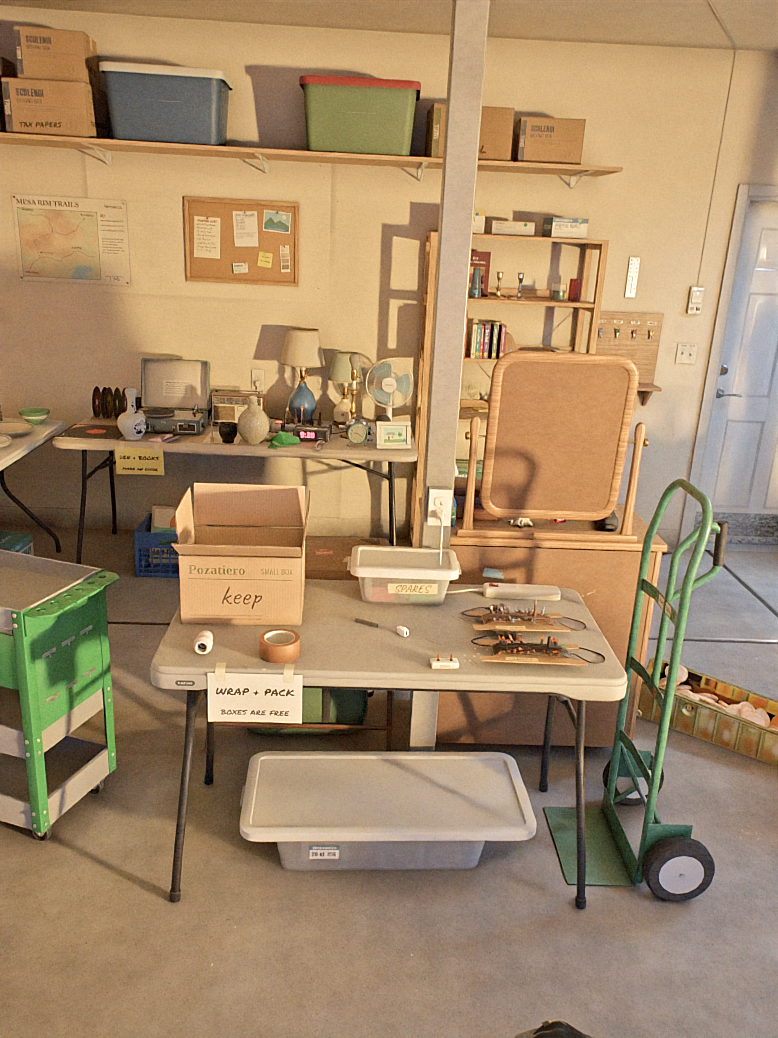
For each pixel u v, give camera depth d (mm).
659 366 5016
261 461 5134
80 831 2646
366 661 2203
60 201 4640
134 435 4299
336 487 5198
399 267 4798
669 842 2432
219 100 4178
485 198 4696
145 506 5204
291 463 5143
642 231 4774
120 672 3581
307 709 3133
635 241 4790
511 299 4573
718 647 4068
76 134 4219
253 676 2135
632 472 2782
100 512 5209
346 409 4826
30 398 4978
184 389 4733
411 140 4593
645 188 4703
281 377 4976
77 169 4597
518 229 4498
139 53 4432
